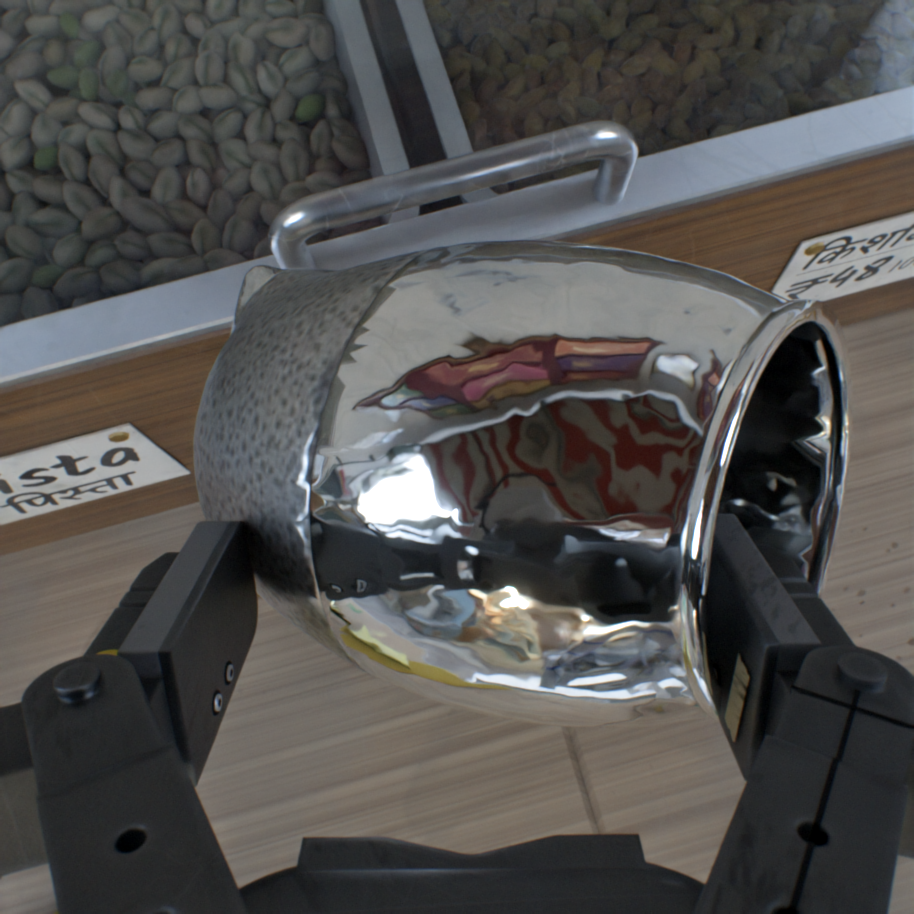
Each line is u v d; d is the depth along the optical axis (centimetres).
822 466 15.8
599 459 10.4
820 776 7.1
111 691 9.1
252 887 6.9
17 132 31.2
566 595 10.6
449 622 11.1
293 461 12.0
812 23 30.1
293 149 30.5
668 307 11.3
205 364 27.3
